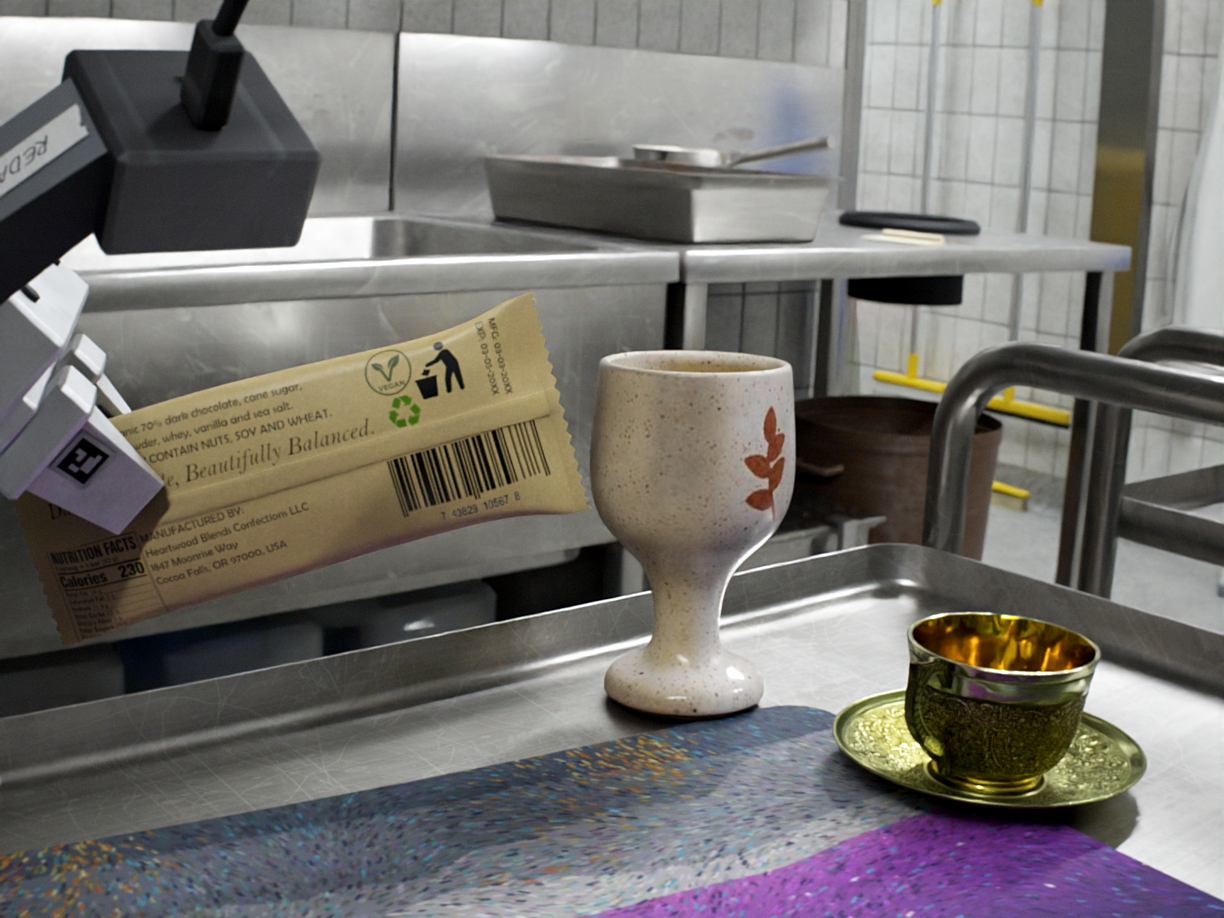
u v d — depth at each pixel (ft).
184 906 1.625
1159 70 13.393
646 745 2.149
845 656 2.569
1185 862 1.848
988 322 15.608
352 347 5.956
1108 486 3.349
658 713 2.245
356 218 8.108
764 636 2.652
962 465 2.899
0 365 1.224
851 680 2.458
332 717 2.197
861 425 10.382
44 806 1.845
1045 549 13.867
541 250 7.319
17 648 5.476
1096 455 3.357
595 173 7.693
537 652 2.444
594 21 9.417
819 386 11.035
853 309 16.967
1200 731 2.281
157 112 0.959
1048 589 2.730
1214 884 1.789
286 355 5.779
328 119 8.347
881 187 16.484
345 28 8.352
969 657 2.180
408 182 8.749
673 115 9.888
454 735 2.165
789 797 2.000
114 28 7.465
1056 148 14.745
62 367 1.420
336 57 8.301
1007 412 15.287
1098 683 2.480
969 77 15.441
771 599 2.773
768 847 1.855
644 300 6.844
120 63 0.990
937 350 16.138
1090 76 14.350
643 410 2.151
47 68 7.285
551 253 6.565
